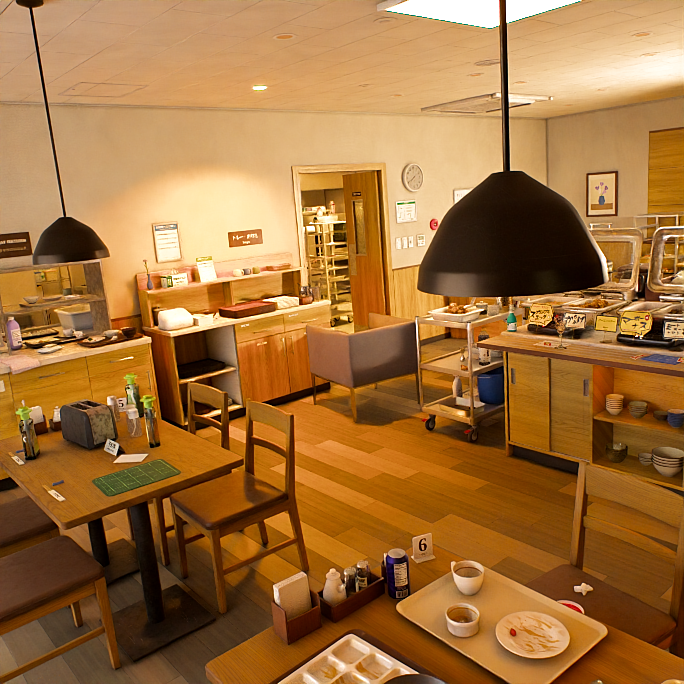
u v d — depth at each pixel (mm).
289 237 6251
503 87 1023
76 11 2727
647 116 7740
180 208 5494
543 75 5290
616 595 2068
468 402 4813
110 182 5091
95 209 5040
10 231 4670
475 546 3250
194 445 2913
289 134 6116
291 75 4466
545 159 8831
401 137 7052
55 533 2914
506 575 2985
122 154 5126
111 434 3007
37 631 2848
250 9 2900
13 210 4667
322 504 3836
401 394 5835
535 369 3989
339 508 3769
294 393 5930
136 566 3283
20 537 2815
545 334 3934
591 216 8503
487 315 4668
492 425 4891
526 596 1640
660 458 3524
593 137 8294
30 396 4392
